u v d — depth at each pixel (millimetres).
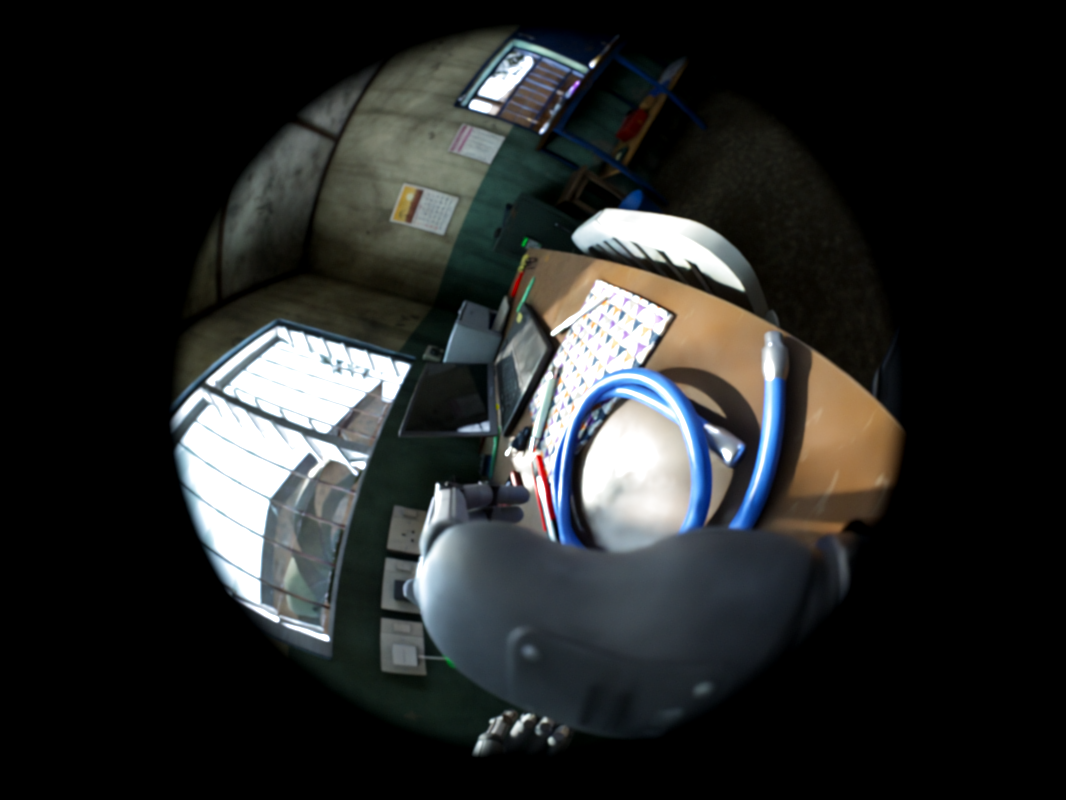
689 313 178
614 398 241
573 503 259
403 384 898
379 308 1328
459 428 504
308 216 967
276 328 731
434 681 203
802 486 71
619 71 687
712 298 156
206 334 349
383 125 773
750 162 551
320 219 1060
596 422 258
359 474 2486
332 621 214
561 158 1242
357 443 611
